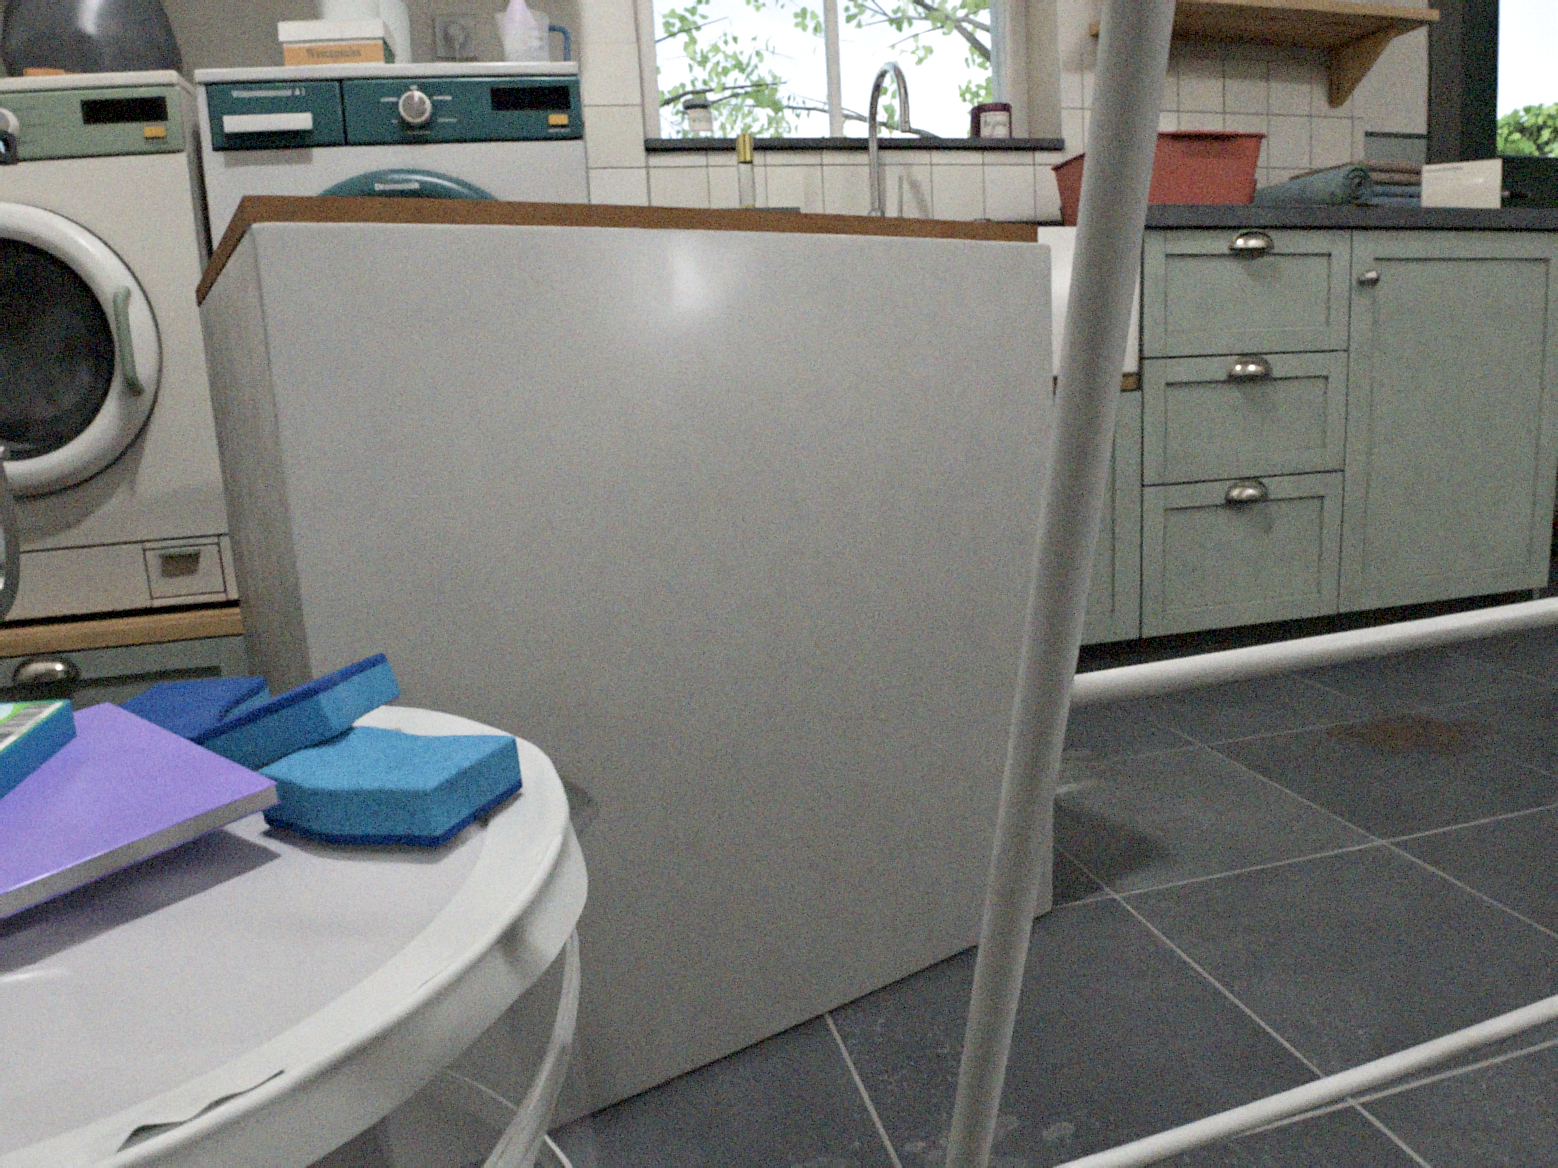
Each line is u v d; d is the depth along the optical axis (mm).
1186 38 2430
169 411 1602
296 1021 316
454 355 755
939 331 998
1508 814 1372
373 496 738
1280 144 2551
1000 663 1106
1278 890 1222
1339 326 1984
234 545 1192
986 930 326
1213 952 1103
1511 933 1087
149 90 1510
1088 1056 948
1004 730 1123
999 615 1095
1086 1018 1005
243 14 2007
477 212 768
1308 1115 848
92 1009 324
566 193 1677
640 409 841
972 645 1079
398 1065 304
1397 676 1997
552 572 820
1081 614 275
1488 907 1143
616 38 2174
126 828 391
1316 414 2016
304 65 1645
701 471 879
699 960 947
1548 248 2067
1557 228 2047
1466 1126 814
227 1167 262
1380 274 1994
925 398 1000
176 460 1617
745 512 908
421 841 424
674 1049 946
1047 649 277
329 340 707
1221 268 1914
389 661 760
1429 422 2081
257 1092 270
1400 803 1433
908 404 990
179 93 1528
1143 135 222
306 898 395
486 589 792
